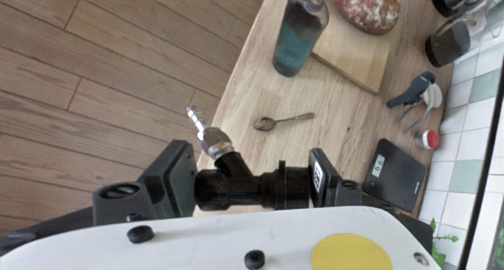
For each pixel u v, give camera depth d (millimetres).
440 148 688
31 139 662
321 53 420
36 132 668
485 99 593
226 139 109
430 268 54
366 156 541
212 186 95
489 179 527
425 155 681
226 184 100
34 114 660
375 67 505
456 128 654
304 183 111
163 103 883
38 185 683
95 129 761
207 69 966
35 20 634
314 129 451
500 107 590
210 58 968
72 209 743
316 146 458
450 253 552
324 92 454
